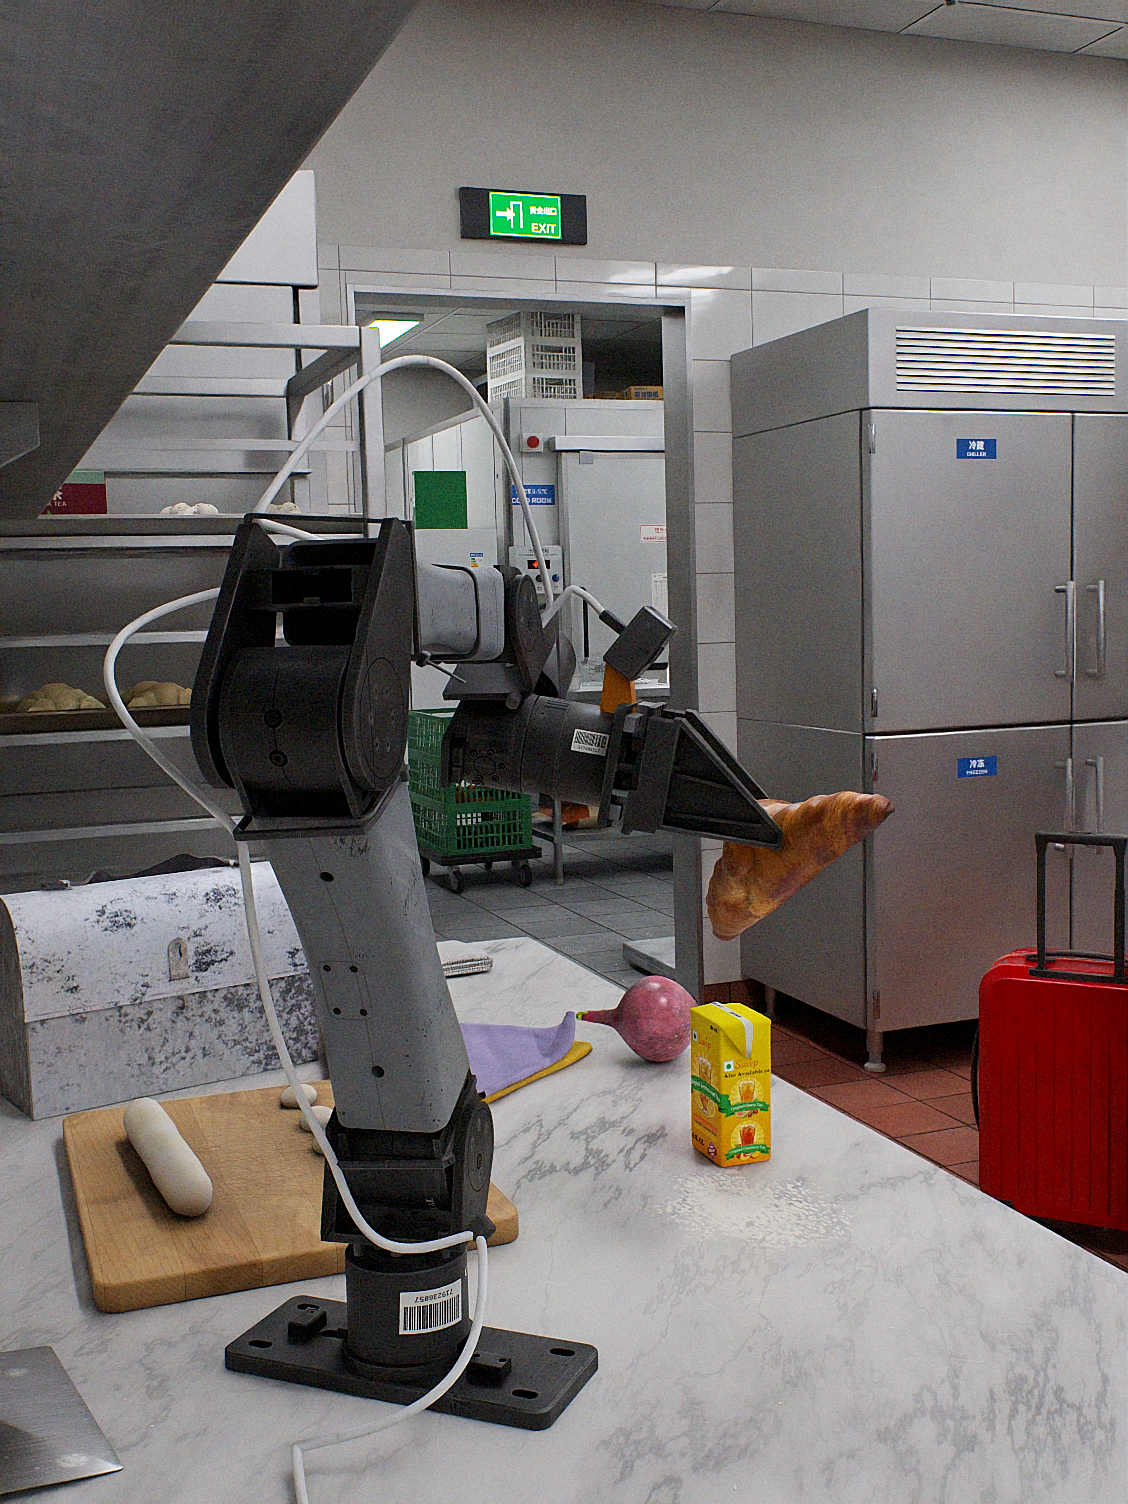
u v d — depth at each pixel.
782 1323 0.878
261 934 1.373
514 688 0.956
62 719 1.806
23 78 0.292
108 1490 0.728
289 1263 0.945
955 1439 0.753
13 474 1.101
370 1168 0.806
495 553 8.621
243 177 0.363
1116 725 4.234
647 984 1.365
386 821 0.719
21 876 2.158
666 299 4.483
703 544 4.593
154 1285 0.918
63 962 1.271
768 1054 1.123
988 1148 3.074
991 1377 0.811
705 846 4.674
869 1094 3.980
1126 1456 0.734
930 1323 0.873
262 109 0.314
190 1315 0.908
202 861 1.403
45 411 0.767
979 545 4.035
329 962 0.766
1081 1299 0.897
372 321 8.915
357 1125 0.806
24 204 0.381
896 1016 4.060
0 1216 1.065
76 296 0.493
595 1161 1.139
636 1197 1.069
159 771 2.338
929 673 4.012
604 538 8.722
